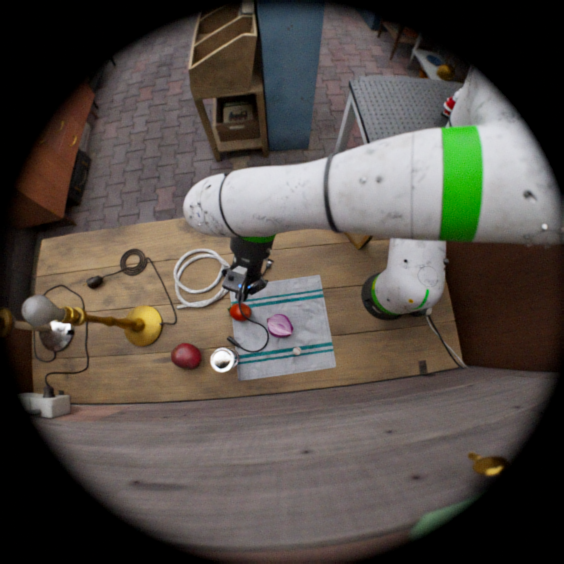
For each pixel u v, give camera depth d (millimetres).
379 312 738
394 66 2118
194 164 1844
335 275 805
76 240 832
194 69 1126
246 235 393
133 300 785
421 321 772
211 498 229
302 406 564
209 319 773
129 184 1810
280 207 323
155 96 2021
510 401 372
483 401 408
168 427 480
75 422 506
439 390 540
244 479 266
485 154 194
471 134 205
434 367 741
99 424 501
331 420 448
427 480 216
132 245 827
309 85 1347
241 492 239
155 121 1957
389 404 498
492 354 651
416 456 270
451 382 587
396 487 216
